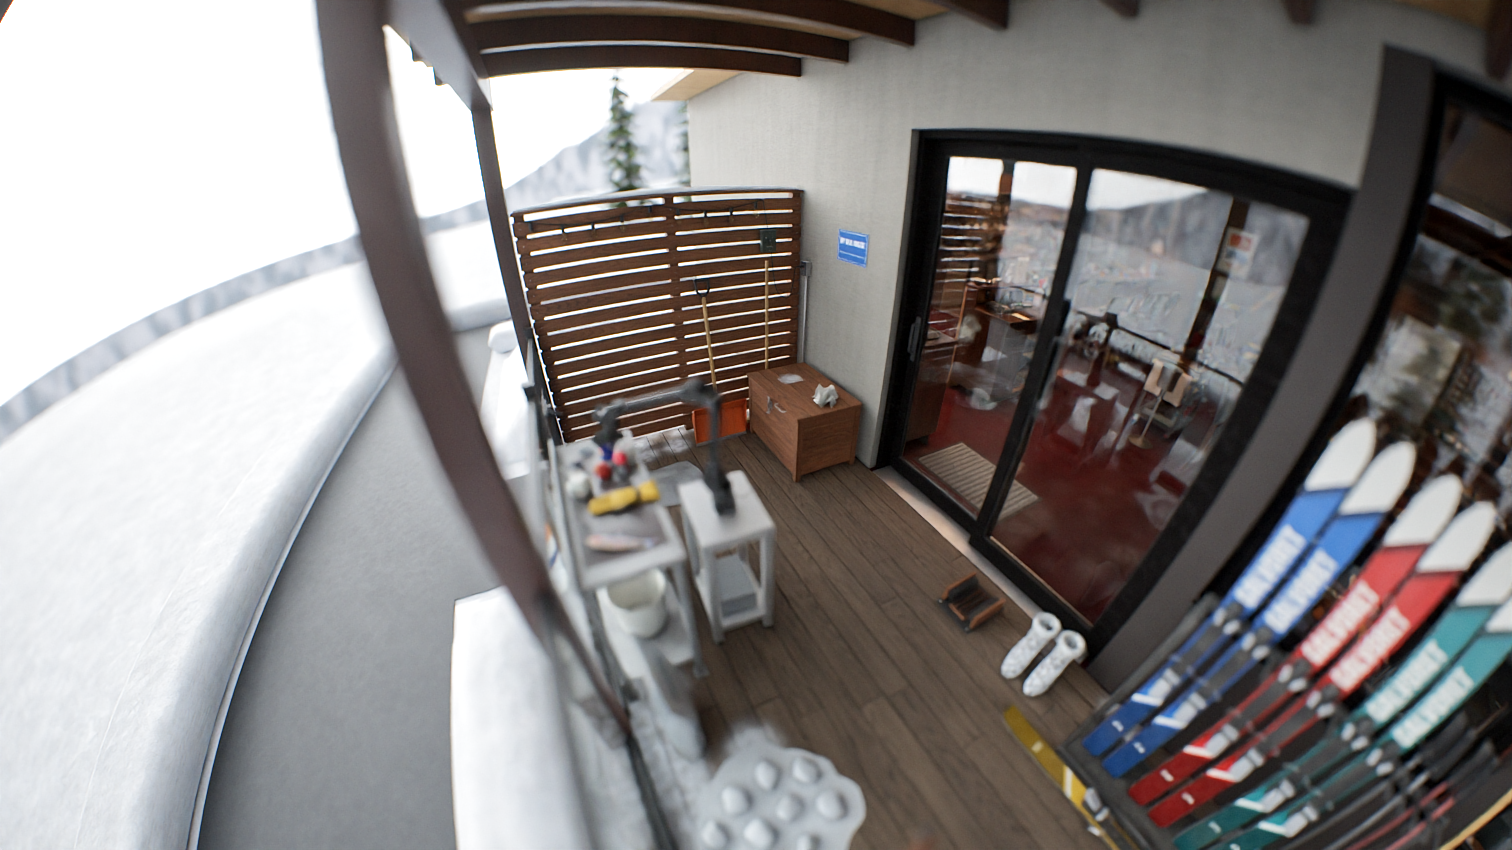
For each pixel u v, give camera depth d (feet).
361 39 1.224
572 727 2.592
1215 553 4.137
